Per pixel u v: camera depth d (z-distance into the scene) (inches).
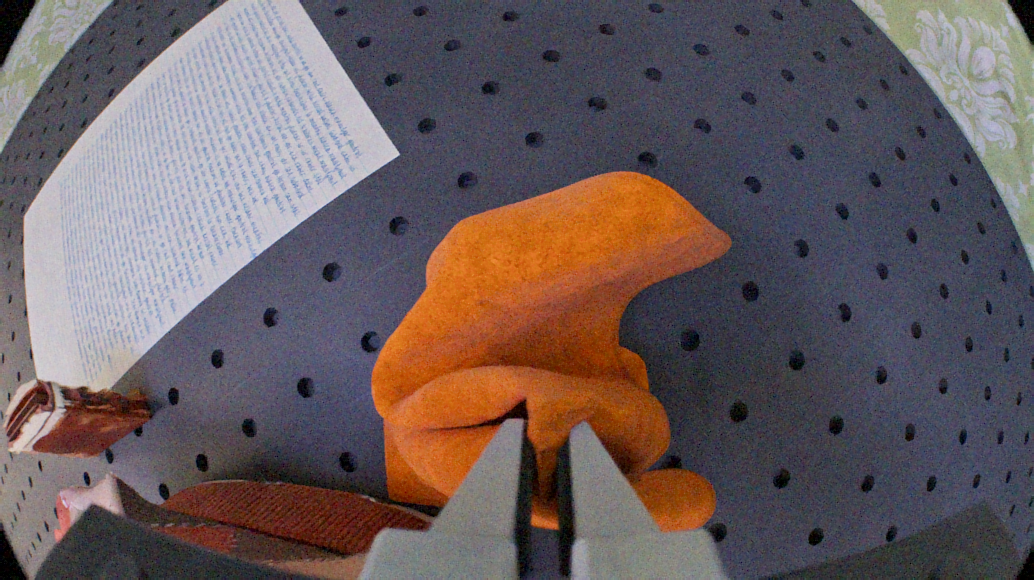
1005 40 6.78
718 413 10.50
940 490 9.49
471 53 12.92
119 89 13.99
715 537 10.22
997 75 8.49
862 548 9.40
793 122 12.11
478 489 2.79
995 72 8.52
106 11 16.12
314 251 11.76
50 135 14.10
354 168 12.21
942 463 9.67
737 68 12.56
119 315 11.65
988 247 11.02
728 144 11.98
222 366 11.19
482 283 6.03
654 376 10.76
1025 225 10.42
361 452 10.62
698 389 10.65
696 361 10.79
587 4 13.24
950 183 11.57
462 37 13.08
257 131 12.72
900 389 10.30
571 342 8.78
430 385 5.93
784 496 9.95
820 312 10.89
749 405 10.50
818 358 10.64
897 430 10.06
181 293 11.69
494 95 12.54
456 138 12.28
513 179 11.94
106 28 15.55
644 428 5.10
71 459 10.63
